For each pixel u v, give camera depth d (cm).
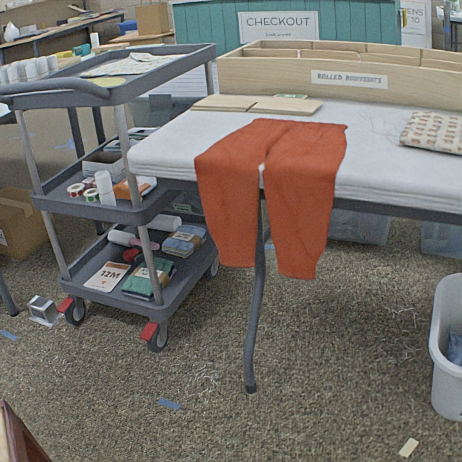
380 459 102.3
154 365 138.4
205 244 169.0
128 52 154.1
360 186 73.2
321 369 132.2
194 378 133.1
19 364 139.0
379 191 72.3
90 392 129.1
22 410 121.6
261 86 116.6
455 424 107.1
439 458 98.9
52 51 554.1
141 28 396.9
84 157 155.0
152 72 110.8
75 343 148.0
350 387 124.9
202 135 94.4
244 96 113.2
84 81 93.6
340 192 75.2
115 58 157.2
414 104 103.4
